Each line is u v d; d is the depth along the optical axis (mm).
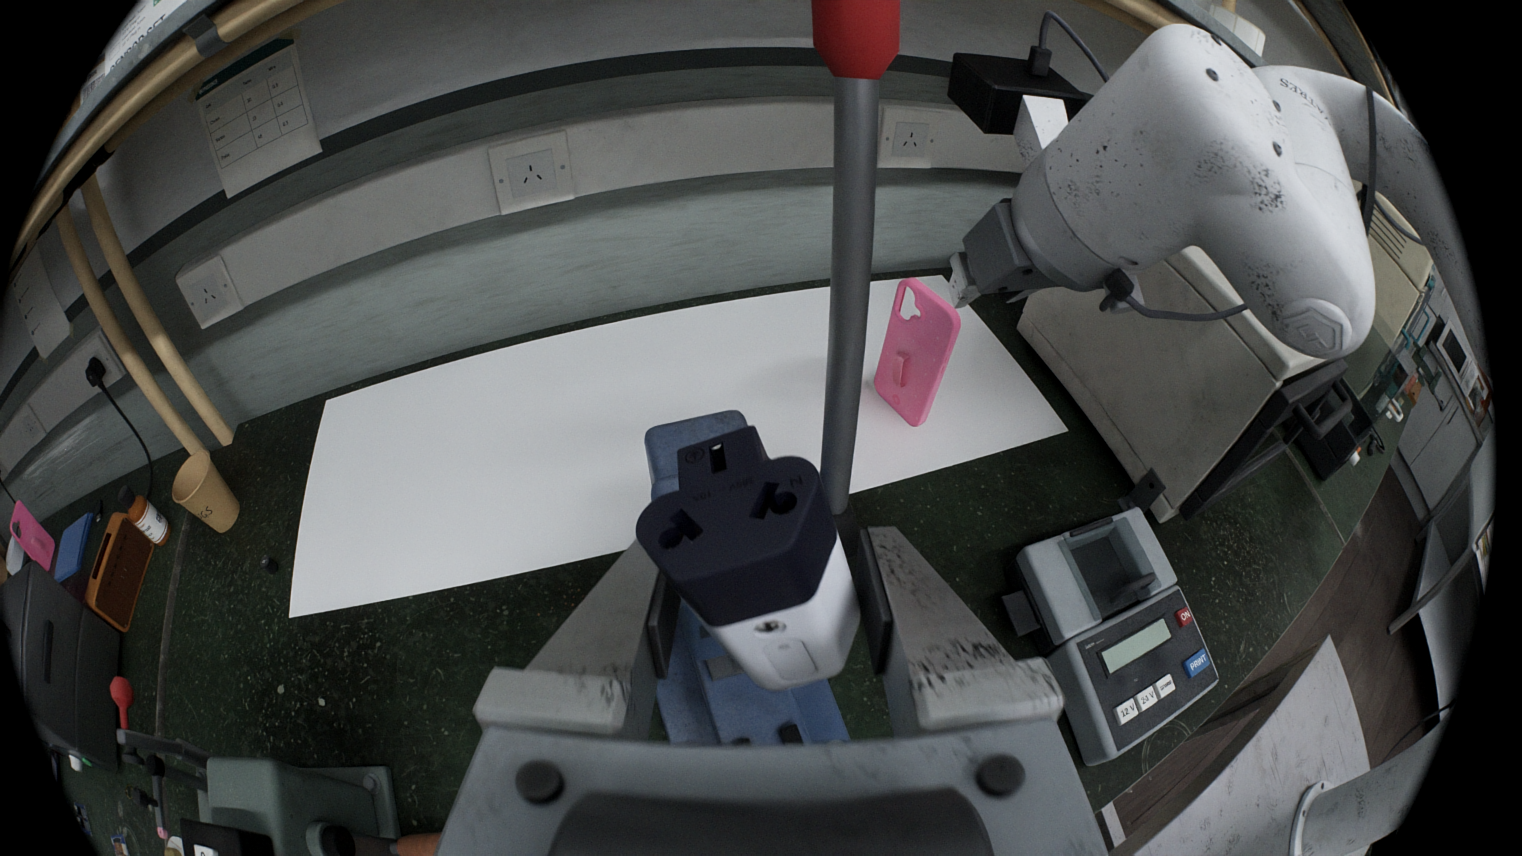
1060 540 443
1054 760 55
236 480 511
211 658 367
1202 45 93
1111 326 510
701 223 671
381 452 546
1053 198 194
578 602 456
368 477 524
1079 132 163
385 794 320
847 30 137
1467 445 804
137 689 310
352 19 313
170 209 336
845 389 238
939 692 76
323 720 359
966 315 714
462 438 561
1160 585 411
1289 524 505
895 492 534
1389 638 990
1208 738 978
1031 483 544
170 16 77
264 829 181
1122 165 146
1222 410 383
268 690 363
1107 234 178
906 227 762
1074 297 556
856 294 209
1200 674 351
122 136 190
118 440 487
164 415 460
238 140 337
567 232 621
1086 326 550
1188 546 491
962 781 55
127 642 341
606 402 595
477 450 551
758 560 88
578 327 675
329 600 432
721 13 454
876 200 711
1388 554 1255
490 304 660
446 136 468
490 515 504
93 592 295
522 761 60
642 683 95
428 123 447
